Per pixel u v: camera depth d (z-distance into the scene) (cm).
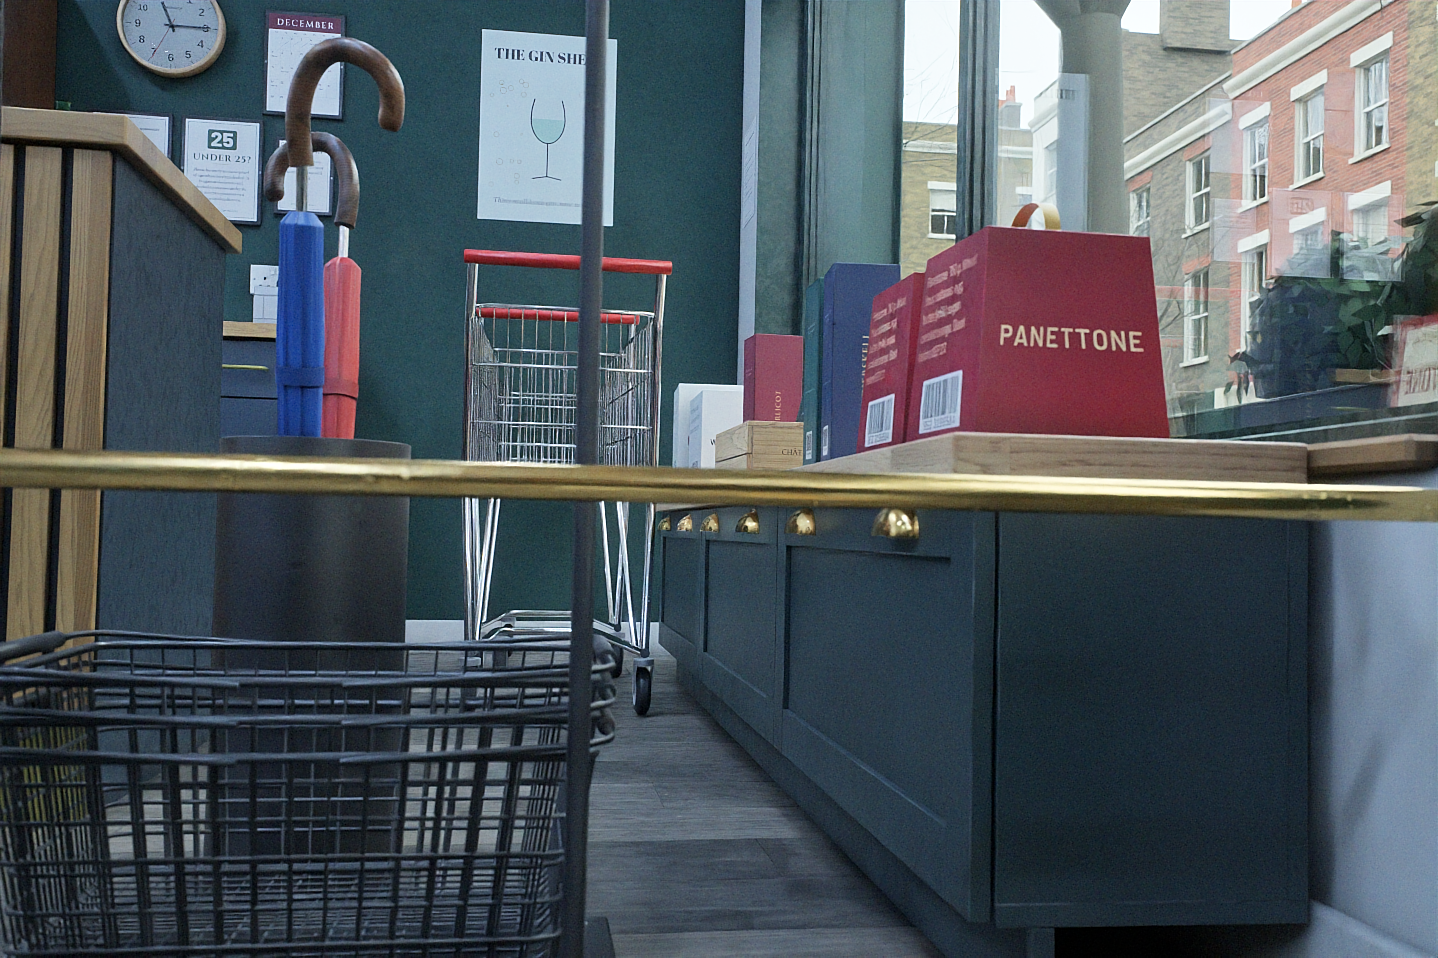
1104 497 85.7
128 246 183.8
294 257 133.9
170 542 209.2
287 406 136.9
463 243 415.0
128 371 185.2
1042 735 104.5
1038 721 104.5
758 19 403.8
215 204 403.4
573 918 92.5
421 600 409.5
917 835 117.5
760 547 204.8
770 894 144.7
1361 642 105.1
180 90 404.2
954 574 109.1
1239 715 107.0
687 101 427.0
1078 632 105.2
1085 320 121.5
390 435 409.8
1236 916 106.3
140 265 189.6
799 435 219.0
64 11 400.1
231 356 355.8
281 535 136.2
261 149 405.9
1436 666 96.5
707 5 429.0
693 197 426.2
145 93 402.7
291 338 135.3
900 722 126.4
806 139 393.7
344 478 78.8
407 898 120.0
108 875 94.0
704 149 427.2
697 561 273.8
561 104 420.8
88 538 174.2
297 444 136.6
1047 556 105.1
